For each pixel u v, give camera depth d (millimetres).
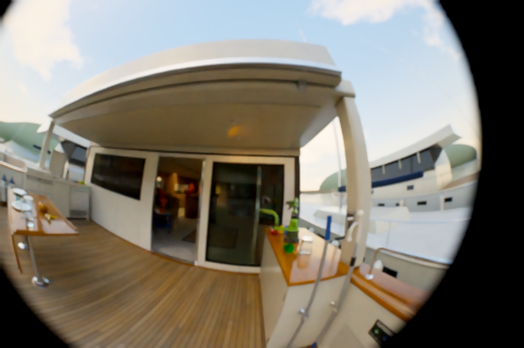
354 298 276
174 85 1102
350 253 557
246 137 1945
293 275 582
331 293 415
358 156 730
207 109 1328
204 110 1349
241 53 1178
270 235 1468
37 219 425
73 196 1981
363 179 674
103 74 1584
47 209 707
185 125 1715
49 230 451
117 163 4085
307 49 1106
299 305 435
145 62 1396
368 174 674
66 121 1736
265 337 409
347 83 880
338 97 913
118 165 4128
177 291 1108
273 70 874
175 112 1414
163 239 2778
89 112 1435
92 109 1360
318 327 294
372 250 1311
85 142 4295
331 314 300
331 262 618
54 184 1520
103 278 821
